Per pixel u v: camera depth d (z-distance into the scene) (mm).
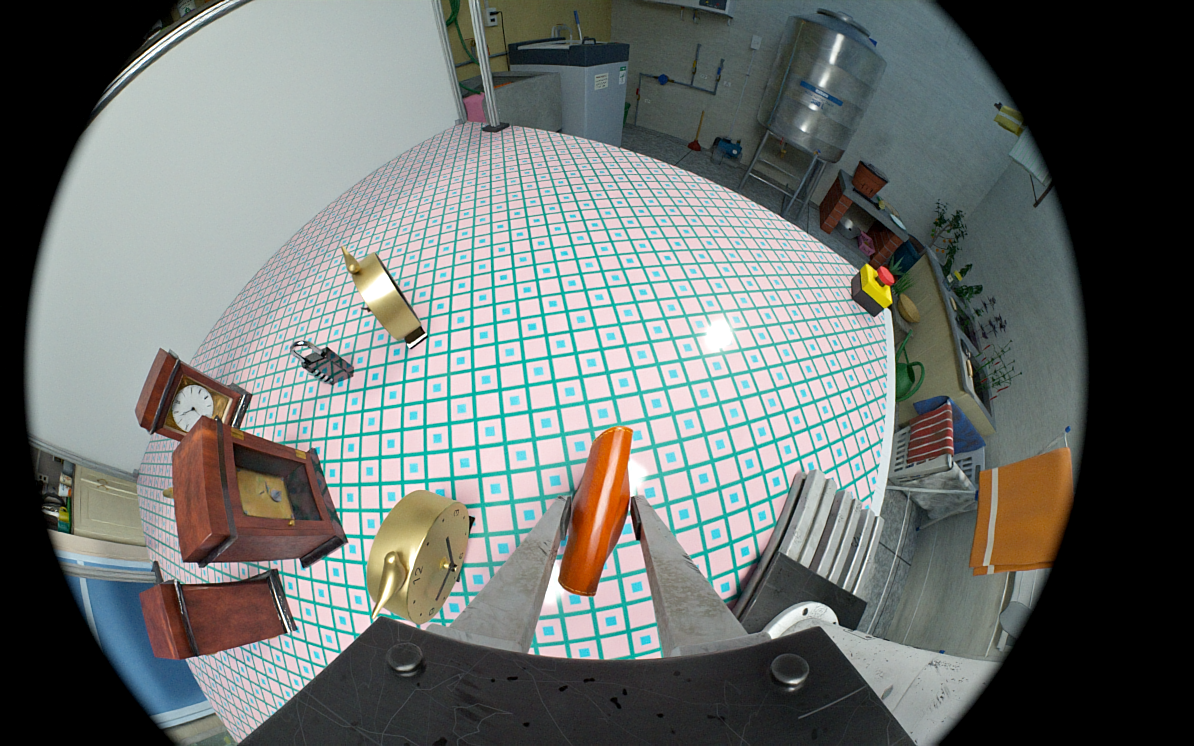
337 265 455
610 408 318
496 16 902
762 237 439
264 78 228
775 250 425
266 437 314
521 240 438
